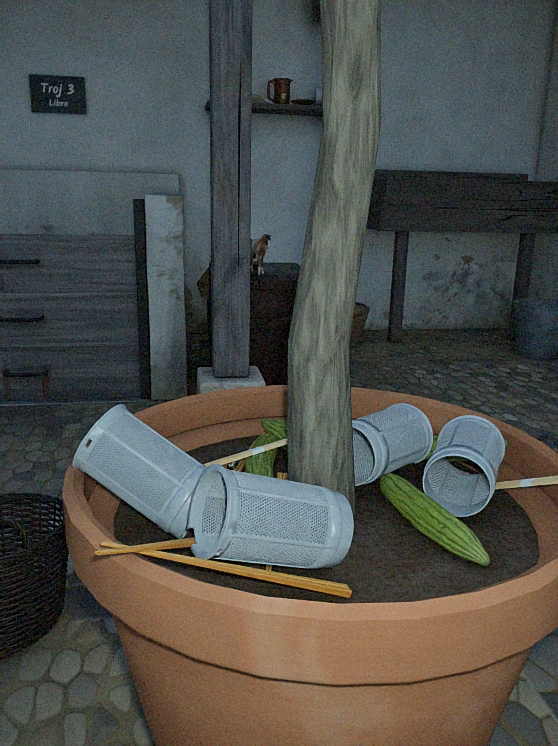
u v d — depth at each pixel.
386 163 3.474
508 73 3.449
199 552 0.565
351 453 0.709
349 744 0.544
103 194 3.146
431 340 3.493
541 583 0.506
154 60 3.147
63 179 3.096
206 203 3.376
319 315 0.647
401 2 3.259
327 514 0.590
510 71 3.447
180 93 3.208
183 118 3.242
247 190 1.961
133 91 3.169
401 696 0.520
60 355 2.309
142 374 2.351
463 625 0.476
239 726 0.556
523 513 0.746
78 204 3.137
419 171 3.488
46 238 2.190
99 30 3.071
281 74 3.261
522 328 3.137
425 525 0.677
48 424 2.114
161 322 2.292
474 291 3.768
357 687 0.511
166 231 2.207
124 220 3.198
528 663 1.074
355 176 0.619
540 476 0.772
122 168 3.259
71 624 1.144
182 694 0.575
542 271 3.581
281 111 3.195
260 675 0.481
